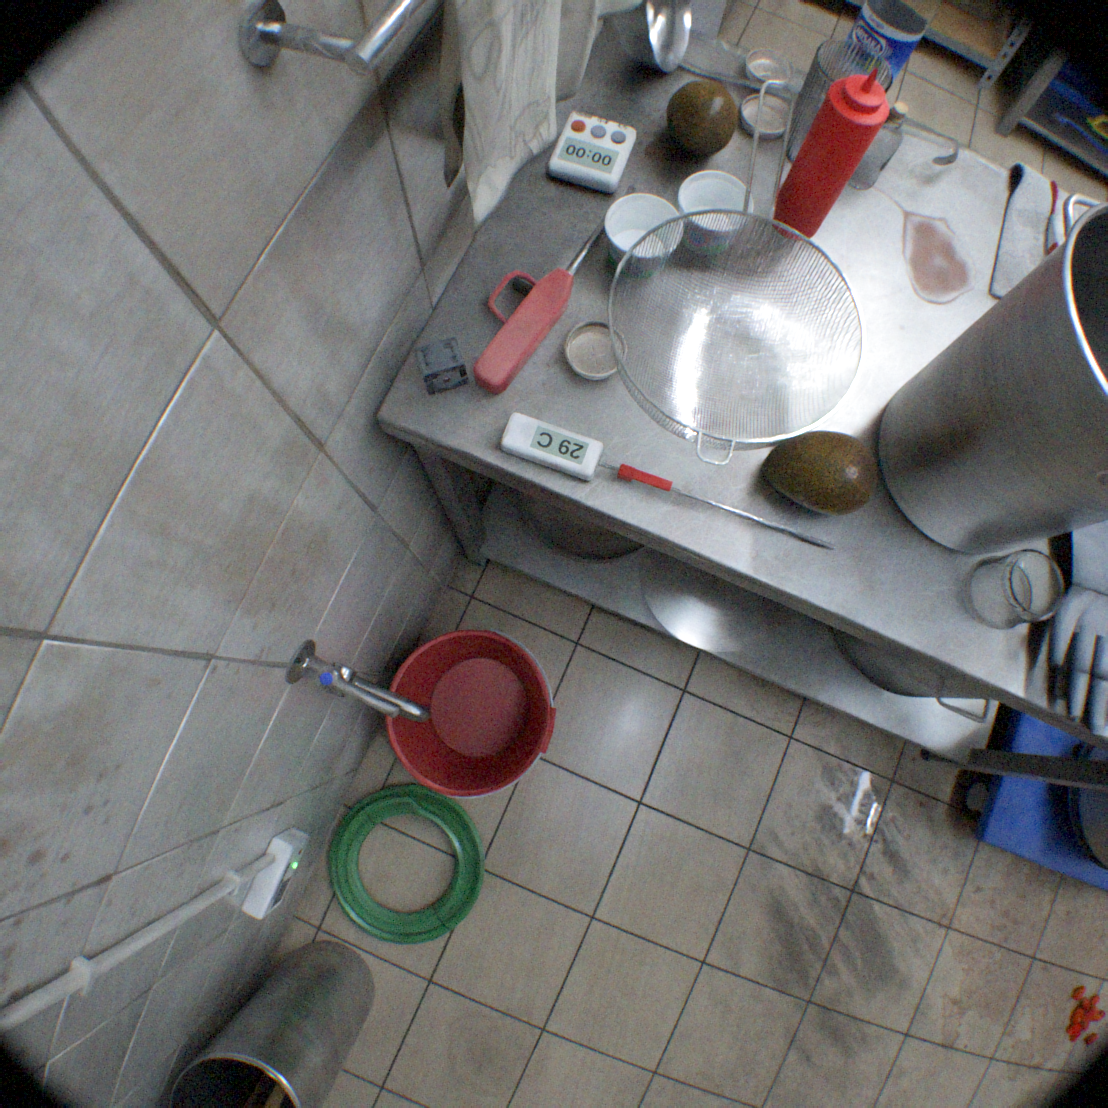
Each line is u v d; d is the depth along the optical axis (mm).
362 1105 1163
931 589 574
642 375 602
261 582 552
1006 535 508
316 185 387
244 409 422
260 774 742
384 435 683
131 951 525
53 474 287
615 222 608
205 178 297
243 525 484
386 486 755
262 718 680
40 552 297
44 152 207
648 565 1205
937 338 624
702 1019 1221
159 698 463
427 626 1347
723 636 1184
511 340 577
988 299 637
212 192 306
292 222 382
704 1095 1191
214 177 302
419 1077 1180
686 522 577
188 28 238
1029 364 386
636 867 1273
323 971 1089
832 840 1296
